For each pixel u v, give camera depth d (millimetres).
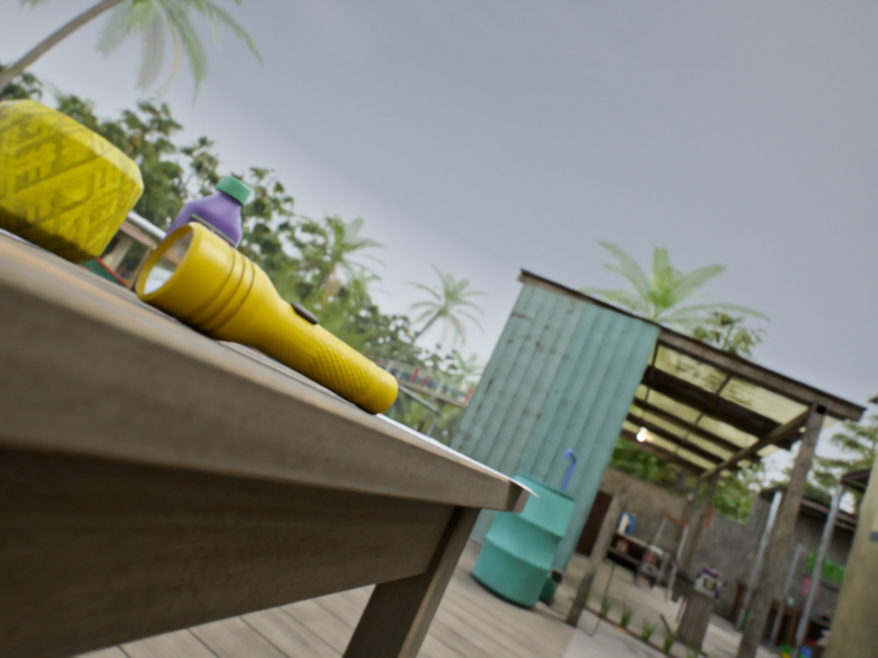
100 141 465
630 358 4991
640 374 4904
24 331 86
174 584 200
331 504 287
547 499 3269
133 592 184
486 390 5297
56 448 98
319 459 177
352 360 307
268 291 254
